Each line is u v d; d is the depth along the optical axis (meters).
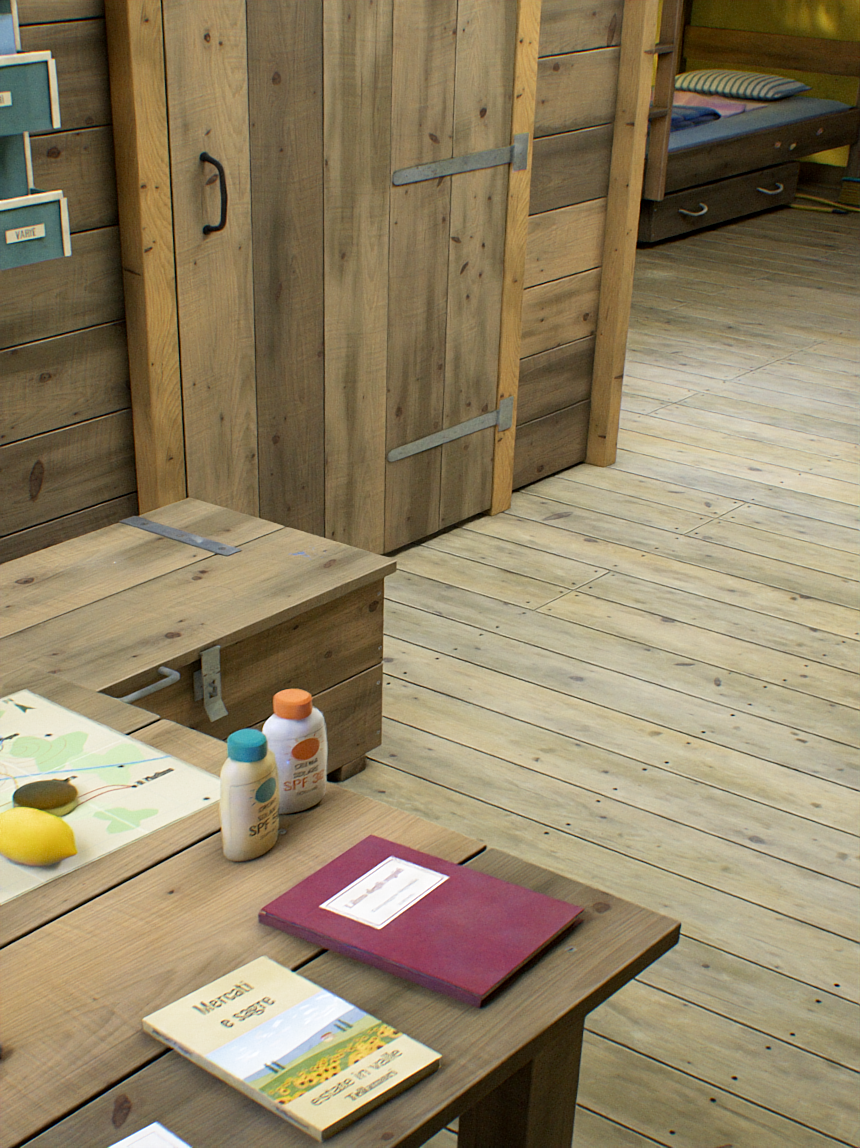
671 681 3.428
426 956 1.497
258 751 1.593
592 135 3.996
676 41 6.032
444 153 3.548
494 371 3.963
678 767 3.130
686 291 6.064
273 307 3.336
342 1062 1.376
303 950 1.526
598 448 4.471
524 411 4.208
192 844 1.680
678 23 6.001
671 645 3.572
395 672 3.440
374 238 3.481
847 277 6.282
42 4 2.751
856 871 2.841
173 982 1.482
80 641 2.611
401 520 3.907
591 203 4.096
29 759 1.810
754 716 3.307
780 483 4.413
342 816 1.724
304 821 1.714
